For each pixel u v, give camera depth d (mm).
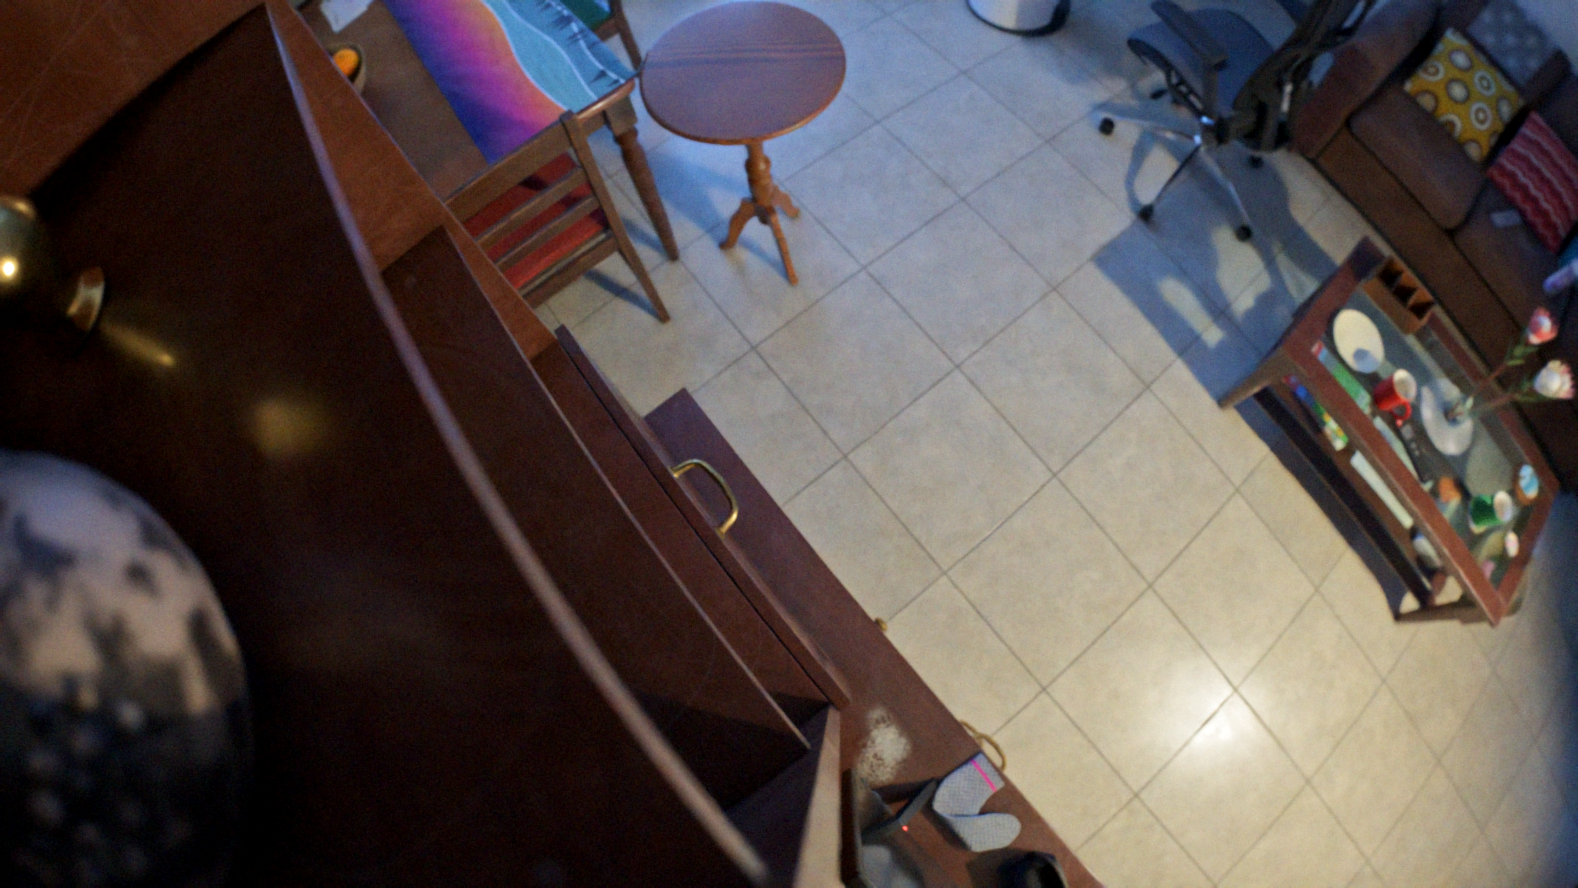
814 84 1341
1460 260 1775
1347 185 2042
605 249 1613
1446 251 1811
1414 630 1673
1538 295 1556
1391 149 1757
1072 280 2033
